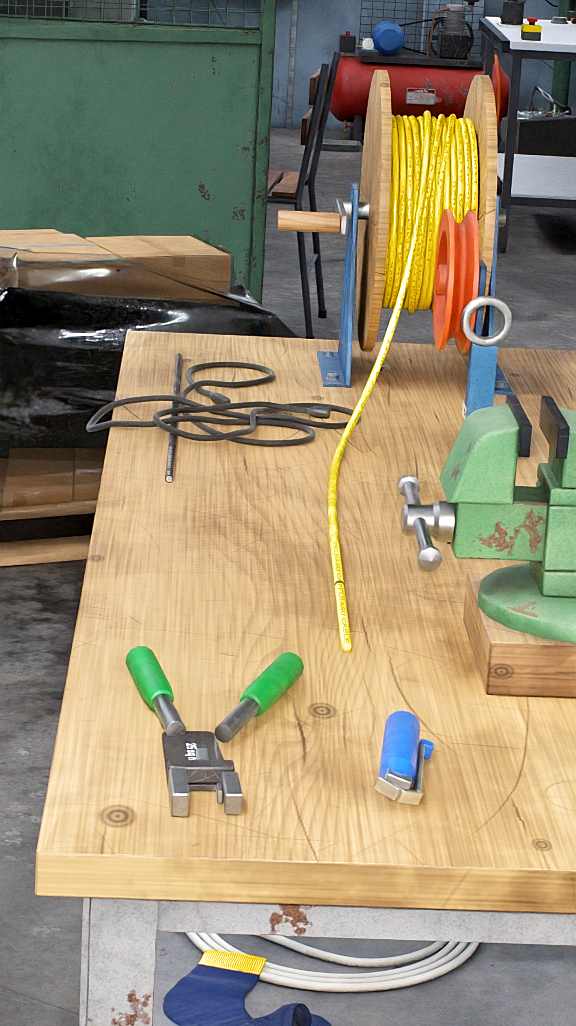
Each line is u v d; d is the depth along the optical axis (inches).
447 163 106.56
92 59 247.50
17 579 185.98
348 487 92.89
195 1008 100.93
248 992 102.76
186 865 59.04
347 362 109.44
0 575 186.73
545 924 61.36
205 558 82.94
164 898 59.28
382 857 59.56
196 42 249.96
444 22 458.69
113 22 254.24
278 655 73.65
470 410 85.79
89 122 249.36
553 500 71.40
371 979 103.75
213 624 76.16
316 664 73.04
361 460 96.98
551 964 106.85
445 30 459.14
